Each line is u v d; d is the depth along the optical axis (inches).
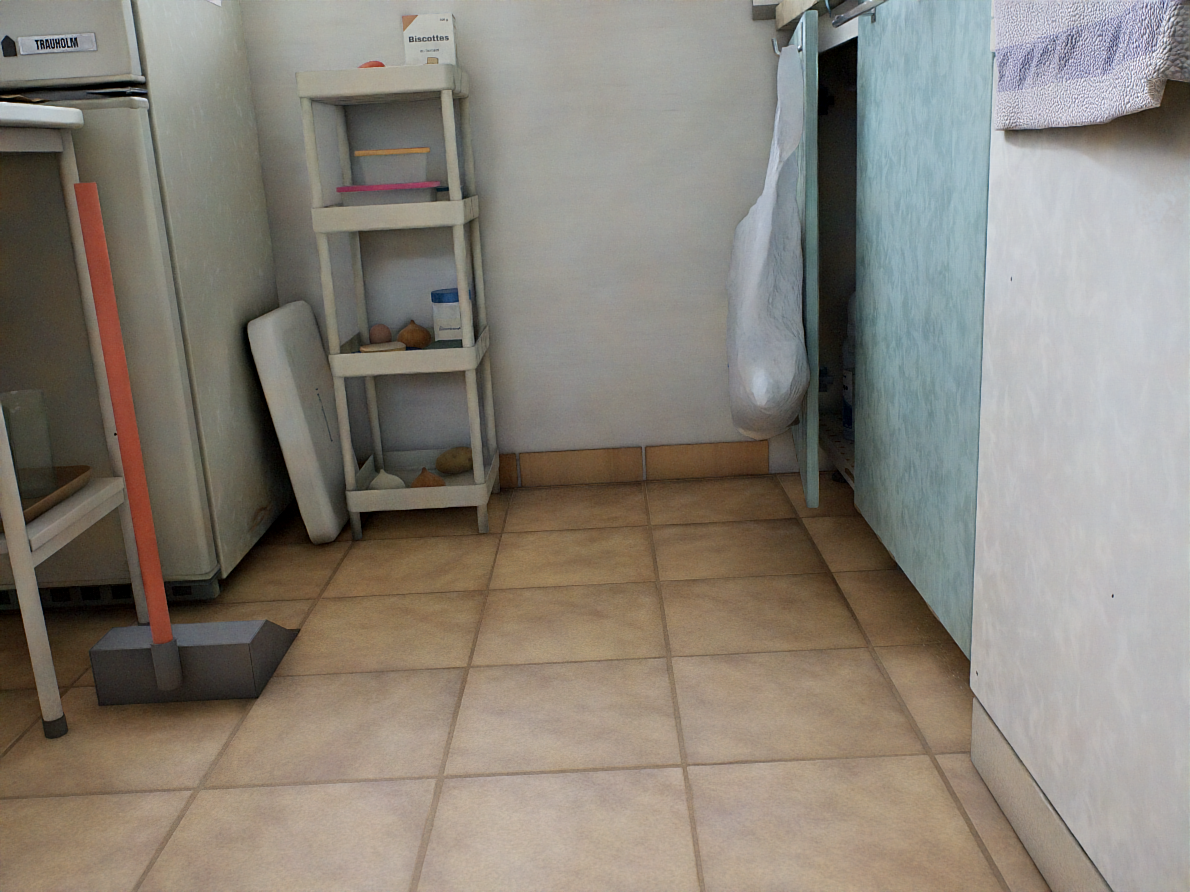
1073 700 33.57
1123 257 28.86
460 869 39.90
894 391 53.26
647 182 80.07
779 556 68.43
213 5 69.02
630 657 55.92
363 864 40.49
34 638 49.76
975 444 41.83
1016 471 37.30
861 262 58.63
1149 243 27.45
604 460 85.26
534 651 57.17
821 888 37.80
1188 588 26.45
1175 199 26.11
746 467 85.43
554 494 83.58
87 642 61.45
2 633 63.36
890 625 57.86
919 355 48.69
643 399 84.31
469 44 77.60
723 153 79.54
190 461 61.63
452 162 69.25
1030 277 35.19
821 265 80.78
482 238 81.13
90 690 55.62
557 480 85.69
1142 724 29.17
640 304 82.40
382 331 79.12
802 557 68.04
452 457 81.60
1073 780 33.89
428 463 84.79
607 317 82.66
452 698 52.67
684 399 84.31
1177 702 27.26
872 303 56.70
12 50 55.72
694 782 44.53
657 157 79.61
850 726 48.13
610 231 80.99
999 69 35.85
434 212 69.93
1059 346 33.23
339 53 77.76
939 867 38.53
